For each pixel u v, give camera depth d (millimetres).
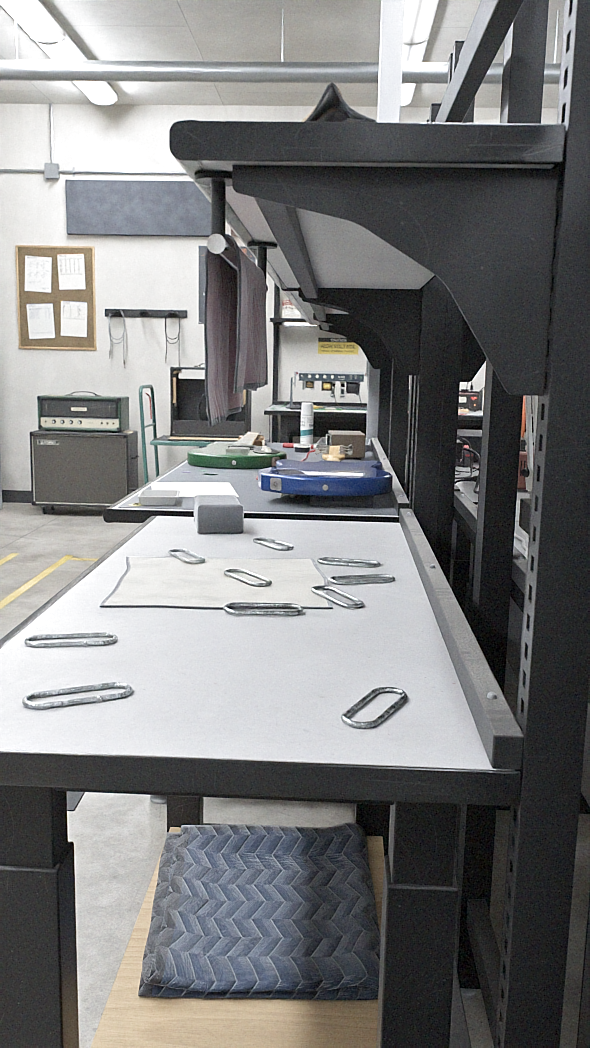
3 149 6554
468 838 1551
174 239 6608
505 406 1419
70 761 789
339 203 715
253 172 714
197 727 850
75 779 792
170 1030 1355
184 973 1437
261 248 1179
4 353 6816
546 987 807
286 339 6696
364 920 1566
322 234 1096
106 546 5462
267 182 715
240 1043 1332
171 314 6693
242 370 843
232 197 860
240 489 2412
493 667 1495
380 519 2047
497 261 717
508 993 810
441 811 895
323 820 2249
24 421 6900
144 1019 1376
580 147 681
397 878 910
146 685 956
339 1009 1406
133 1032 1349
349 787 780
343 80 4680
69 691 926
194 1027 1362
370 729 854
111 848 2100
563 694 758
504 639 1486
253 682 972
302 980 1435
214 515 1779
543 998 809
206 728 848
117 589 1339
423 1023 932
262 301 1040
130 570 1461
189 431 6268
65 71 4715
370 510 2112
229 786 786
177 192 6494
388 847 2129
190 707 898
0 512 6570
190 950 1494
